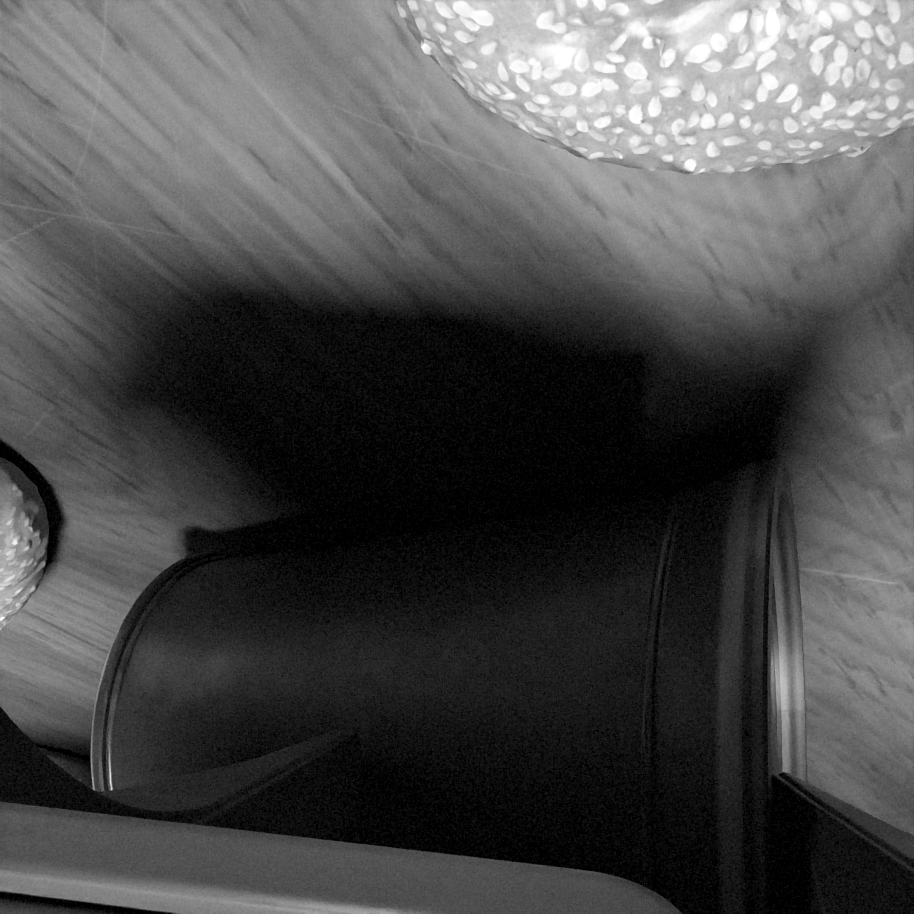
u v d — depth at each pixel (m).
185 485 0.218
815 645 0.255
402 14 0.111
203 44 0.133
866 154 0.139
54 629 0.282
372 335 0.175
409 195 0.150
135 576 0.253
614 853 0.144
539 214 0.151
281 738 0.173
